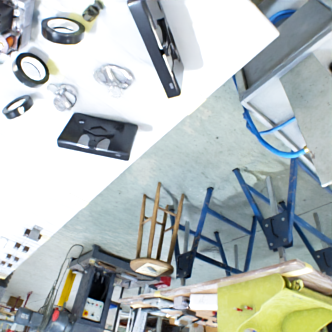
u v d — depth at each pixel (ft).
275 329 3.703
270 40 1.129
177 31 1.162
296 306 3.518
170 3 1.071
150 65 1.313
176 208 6.887
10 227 3.283
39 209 2.725
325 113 1.299
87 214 7.854
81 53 1.303
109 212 7.550
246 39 1.144
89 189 2.270
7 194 2.582
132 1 0.838
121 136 1.520
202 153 5.204
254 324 3.518
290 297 3.309
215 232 7.602
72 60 1.340
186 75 1.330
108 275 10.323
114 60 1.314
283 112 2.121
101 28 1.191
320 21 1.734
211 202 6.470
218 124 4.600
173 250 5.315
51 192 2.408
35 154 1.998
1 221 3.177
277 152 1.587
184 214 7.071
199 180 5.865
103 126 1.557
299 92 1.556
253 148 4.916
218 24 1.112
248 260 6.087
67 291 11.637
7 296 25.707
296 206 6.170
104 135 1.484
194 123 4.657
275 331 3.686
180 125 4.735
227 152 5.091
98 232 8.758
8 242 3.786
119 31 1.194
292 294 2.755
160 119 1.575
